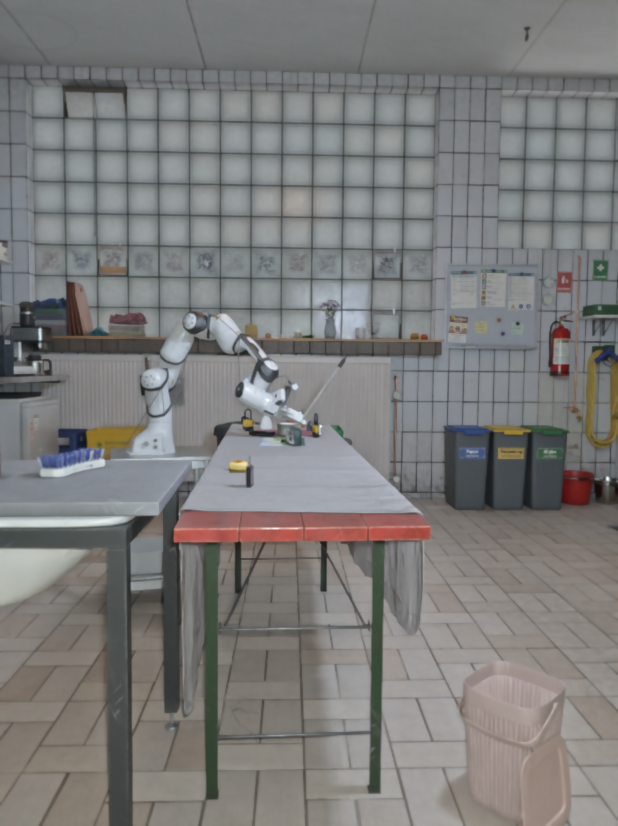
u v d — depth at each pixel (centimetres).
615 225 549.4
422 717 204.0
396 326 549.6
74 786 169.1
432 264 546.1
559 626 276.8
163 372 295.2
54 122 528.7
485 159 529.4
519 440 496.7
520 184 544.5
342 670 235.0
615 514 491.0
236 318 543.8
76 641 258.0
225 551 384.1
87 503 134.3
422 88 525.8
